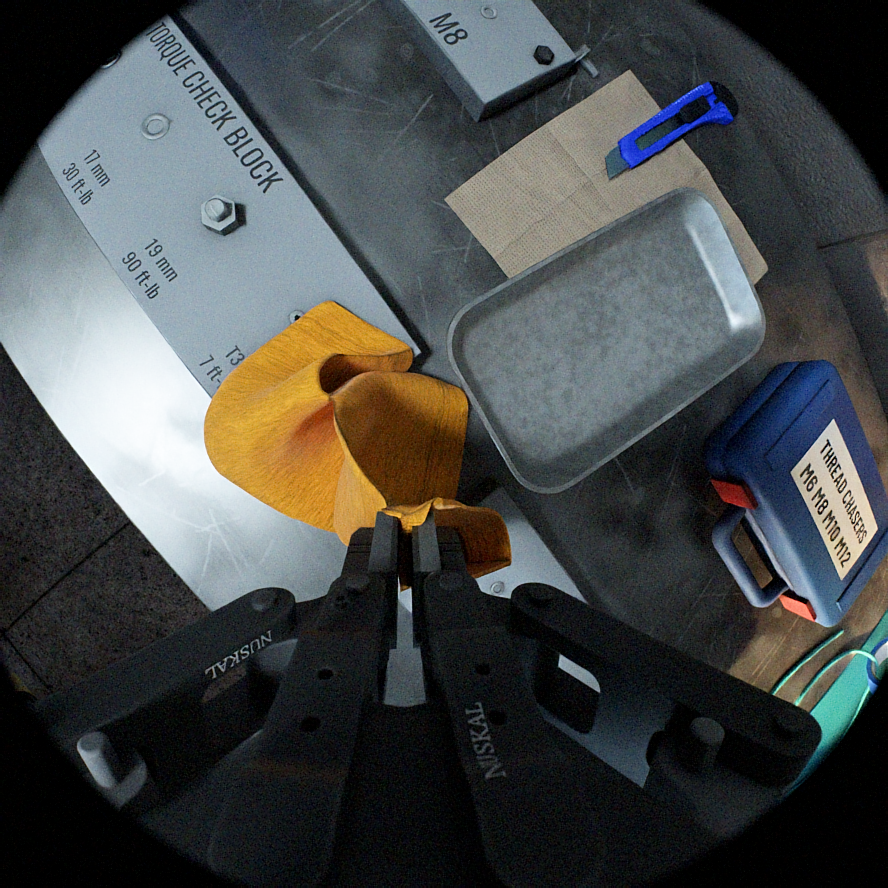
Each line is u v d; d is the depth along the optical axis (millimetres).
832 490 322
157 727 60
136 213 234
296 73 268
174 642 71
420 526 122
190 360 246
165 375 267
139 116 228
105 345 257
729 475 329
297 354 249
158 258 238
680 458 346
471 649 67
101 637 1072
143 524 269
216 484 277
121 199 231
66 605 1048
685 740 59
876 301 360
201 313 246
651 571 348
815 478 317
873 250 332
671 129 321
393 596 101
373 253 287
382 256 289
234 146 242
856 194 313
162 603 1103
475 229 299
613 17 310
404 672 312
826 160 319
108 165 227
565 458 307
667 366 323
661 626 355
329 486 279
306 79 270
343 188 280
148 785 53
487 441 312
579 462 299
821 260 368
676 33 323
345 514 198
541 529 325
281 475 256
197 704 66
